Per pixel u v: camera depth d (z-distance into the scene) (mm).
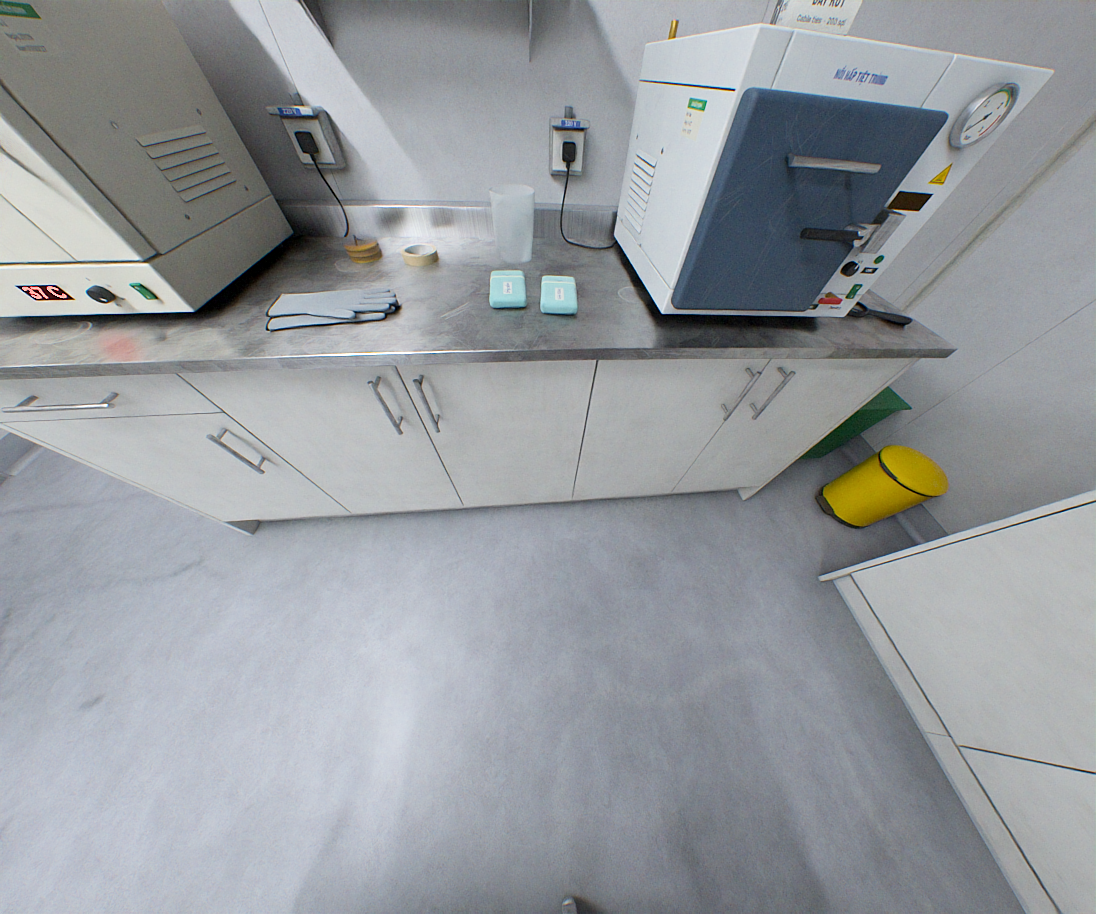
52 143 390
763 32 337
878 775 866
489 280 738
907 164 422
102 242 462
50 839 715
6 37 352
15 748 805
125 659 942
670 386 744
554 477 1059
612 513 1358
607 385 721
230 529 1220
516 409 758
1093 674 589
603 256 869
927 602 863
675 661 1026
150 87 501
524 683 970
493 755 862
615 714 932
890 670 1016
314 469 878
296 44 625
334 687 935
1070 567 613
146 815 750
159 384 585
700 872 744
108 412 627
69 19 406
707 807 815
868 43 349
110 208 449
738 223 471
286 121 681
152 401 617
